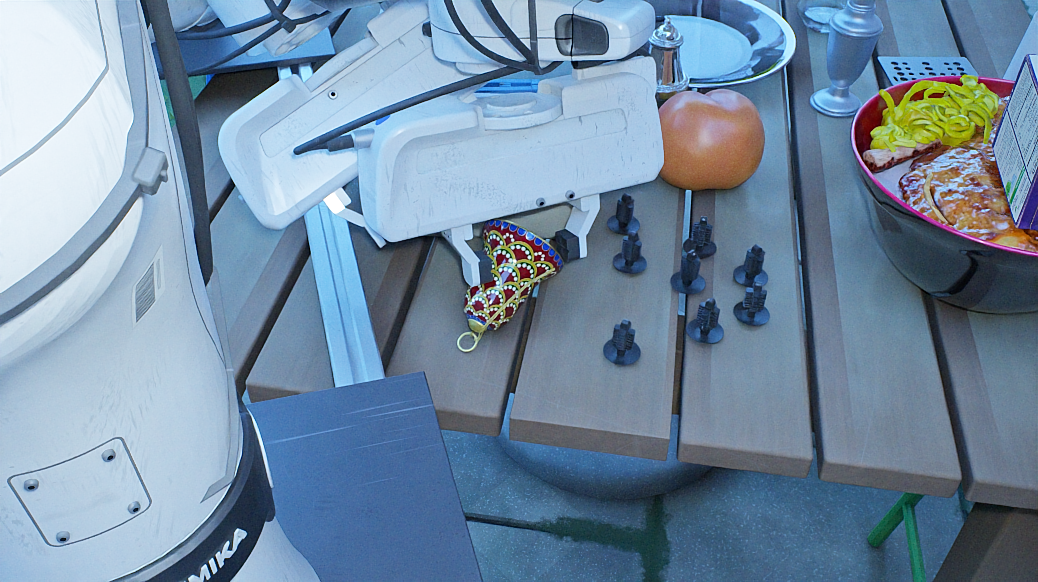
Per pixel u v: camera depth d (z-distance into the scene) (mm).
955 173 648
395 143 561
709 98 758
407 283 705
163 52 243
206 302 324
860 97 906
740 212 772
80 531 304
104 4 177
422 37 627
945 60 953
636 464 1438
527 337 703
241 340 659
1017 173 605
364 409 566
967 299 651
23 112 154
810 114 882
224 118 866
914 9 1043
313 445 546
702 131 744
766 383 635
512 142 602
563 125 612
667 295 698
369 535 503
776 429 606
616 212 743
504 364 645
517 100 608
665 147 761
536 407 617
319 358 647
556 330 670
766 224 761
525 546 1389
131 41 178
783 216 769
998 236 607
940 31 1006
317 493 522
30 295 163
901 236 649
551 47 548
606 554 1381
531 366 644
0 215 156
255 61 869
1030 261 585
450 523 509
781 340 665
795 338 667
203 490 336
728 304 691
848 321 680
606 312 684
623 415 613
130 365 273
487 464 1497
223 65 863
